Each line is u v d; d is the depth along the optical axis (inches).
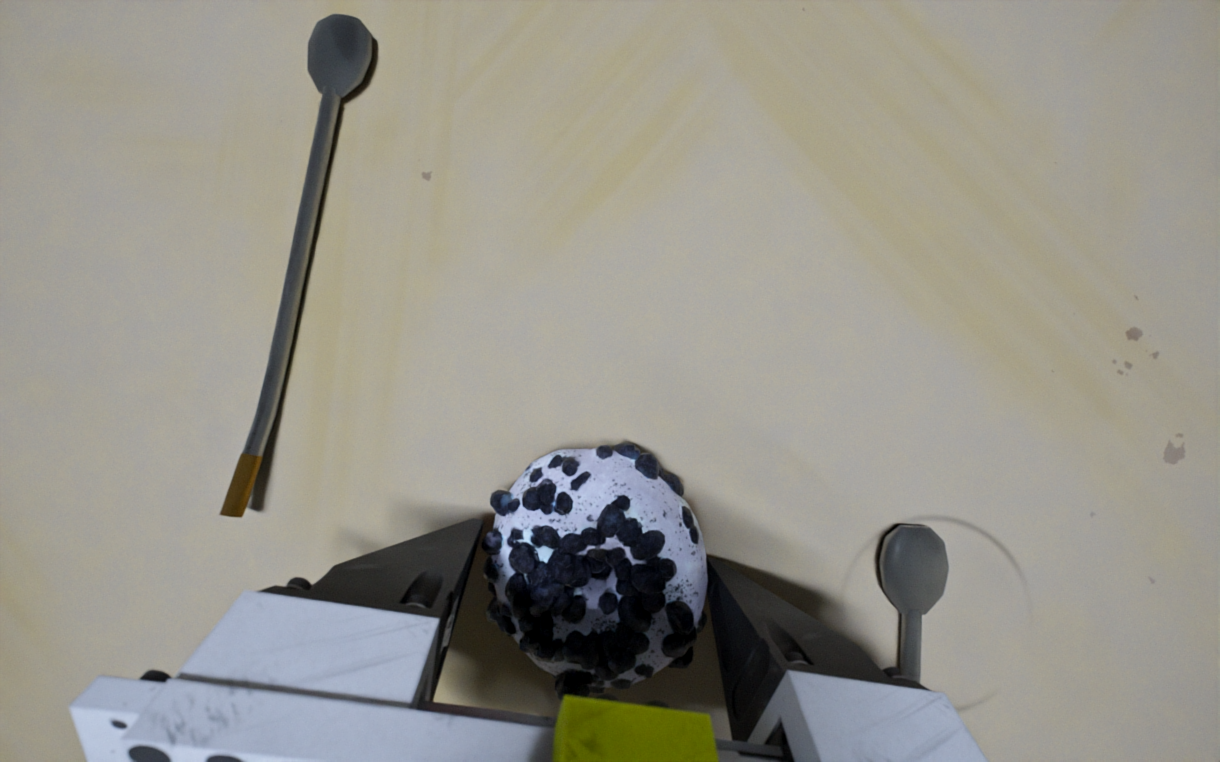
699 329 7.63
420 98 7.84
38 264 7.74
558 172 7.77
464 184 7.77
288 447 7.58
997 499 7.48
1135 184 7.70
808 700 4.46
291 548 7.50
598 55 7.86
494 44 7.88
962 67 7.81
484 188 7.76
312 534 7.51
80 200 7.79
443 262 7.71
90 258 7.74
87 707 3.56
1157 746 7.28
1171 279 7.63
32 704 7.41
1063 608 7.39
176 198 7.78
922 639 7.38
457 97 7.84
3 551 7.53
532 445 7.56
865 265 7.67
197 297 7.70
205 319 7.69
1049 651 7.36
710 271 7.68
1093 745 7.29
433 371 7.62
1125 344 7.58
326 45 7.53
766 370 7.59
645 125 7.80
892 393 7.57
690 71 7.84
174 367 7.65
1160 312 7.60
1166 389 7.54
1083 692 7.33
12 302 7.72
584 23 7.89
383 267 7.71
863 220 7.70
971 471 7.50
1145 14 7.84
